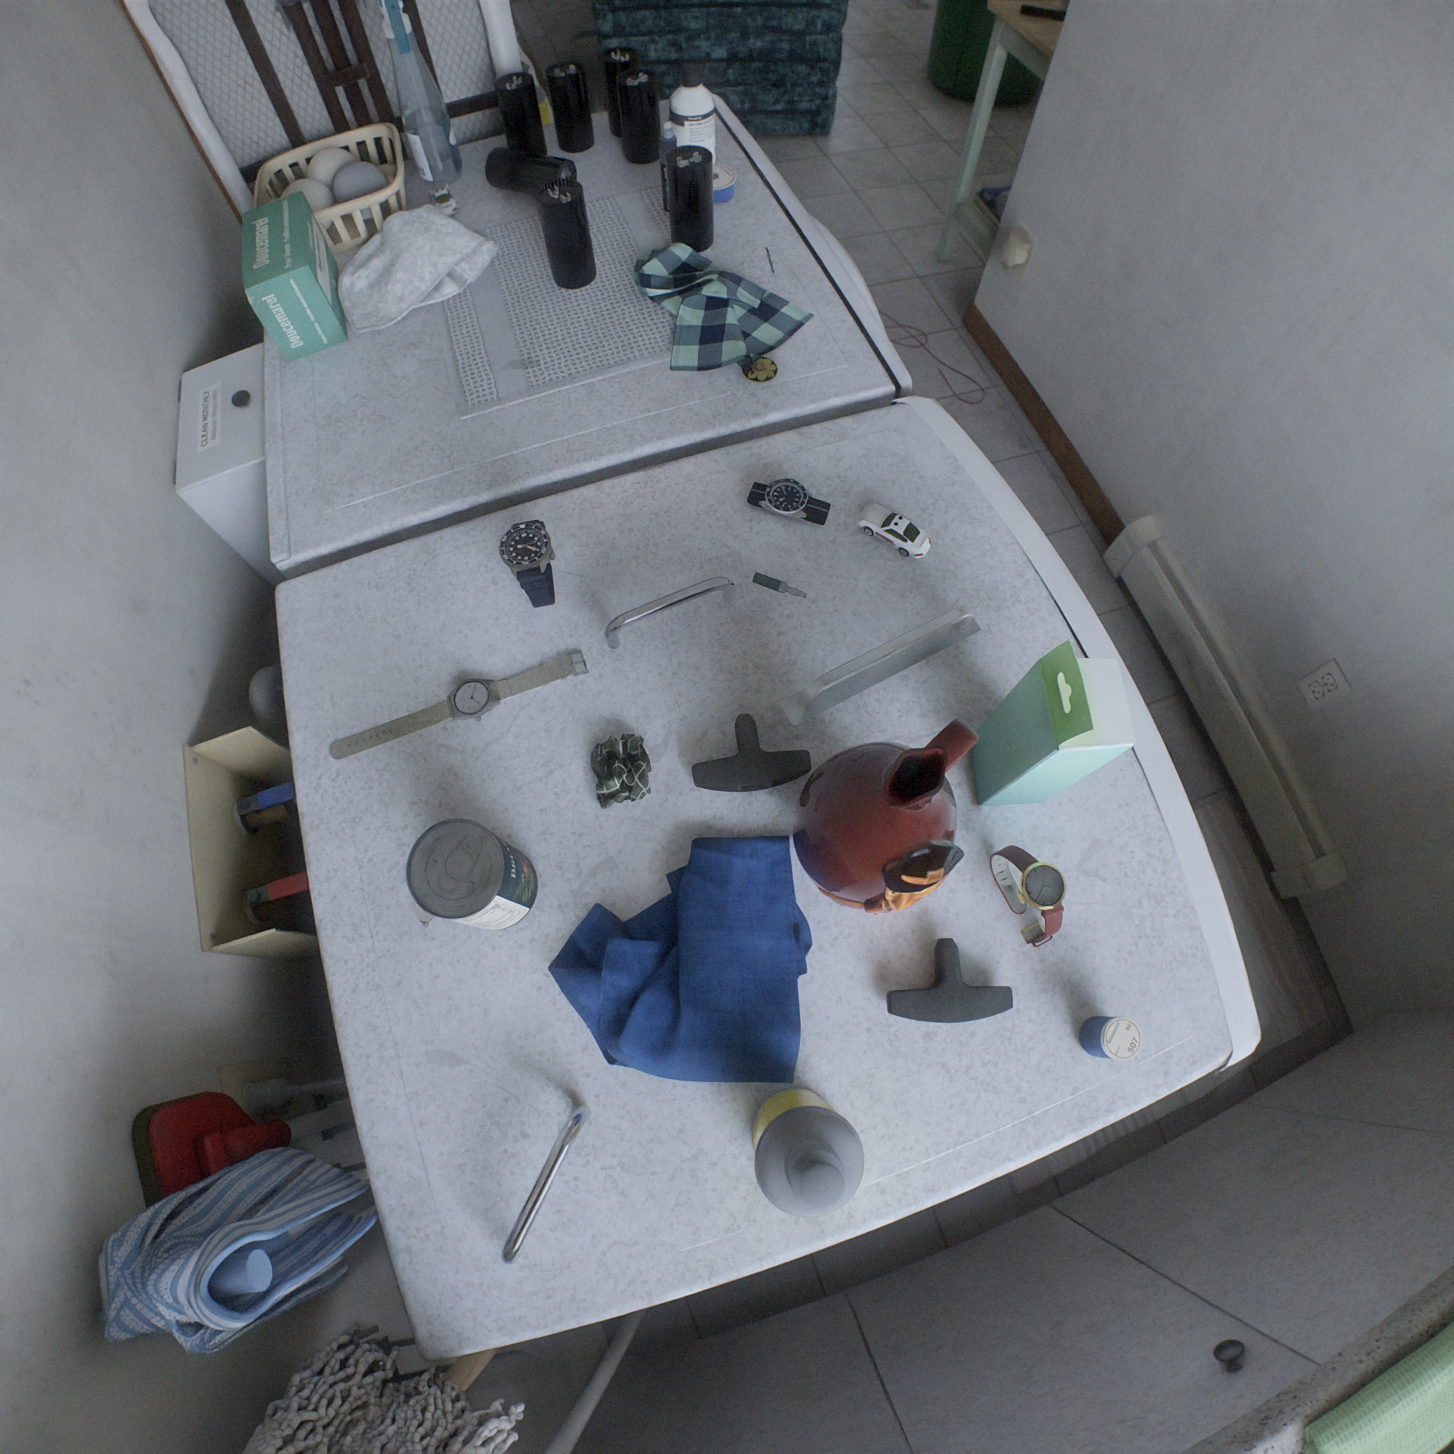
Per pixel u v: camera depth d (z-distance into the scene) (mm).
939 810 420
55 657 497
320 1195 450
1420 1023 1117
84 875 469
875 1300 1056
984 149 2444
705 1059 501
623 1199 488
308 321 741
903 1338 909
